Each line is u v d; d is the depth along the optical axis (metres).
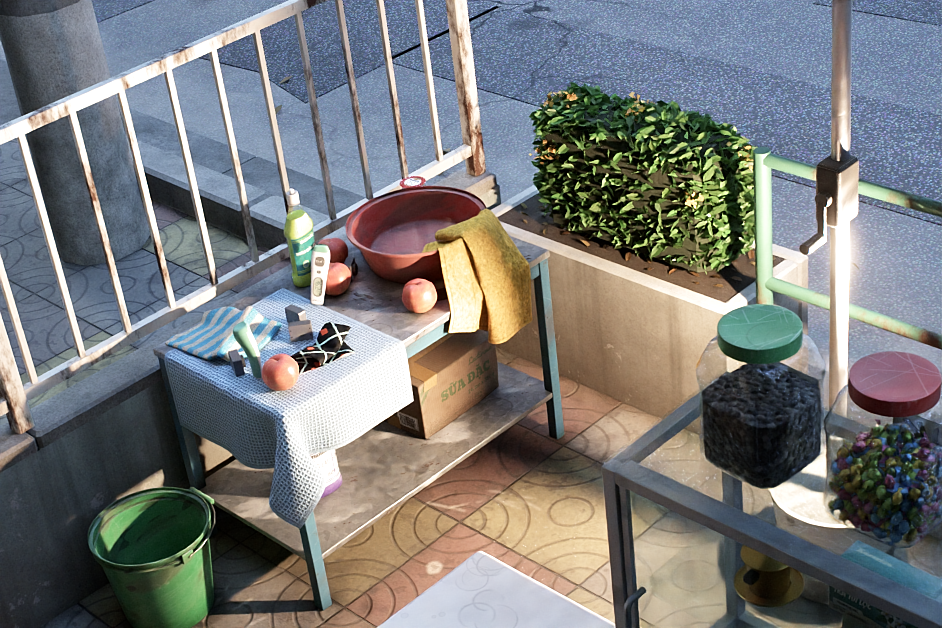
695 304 4.118
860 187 3.645
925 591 2.083
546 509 4.134
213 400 3.775
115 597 4.023
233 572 4.056
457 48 4.476
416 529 4.122
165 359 3.865
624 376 4.450
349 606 3.900
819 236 3.282
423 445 4.164
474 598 2.794
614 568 2.216
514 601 2.777
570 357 4.582
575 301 4.454
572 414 4.477
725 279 4.204
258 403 3.642
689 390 4.284
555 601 2.765
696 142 4.072
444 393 4.174
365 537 4.117
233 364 3.726
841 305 3.419
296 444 3.602
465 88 4.530
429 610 2.781
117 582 3.795
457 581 2.837
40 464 3.811
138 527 3.982
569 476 4.241
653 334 4.285
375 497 4.000
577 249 4.422
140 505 3.965
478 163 4.660
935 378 1.867
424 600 2.804
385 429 4.243
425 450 4.145
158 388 4.001
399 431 4.229
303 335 3.842
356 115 4.277
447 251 3.923
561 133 4.302
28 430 3.809
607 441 4.353
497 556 3.998
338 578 3.993
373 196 4.424
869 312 3.809
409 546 4.068
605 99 4.322
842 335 3.459
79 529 3.955
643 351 4.345
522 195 4.714
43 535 3.881
